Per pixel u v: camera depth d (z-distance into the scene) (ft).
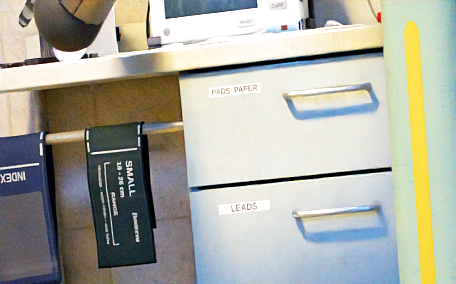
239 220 6.556
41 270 6.798
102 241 6.724
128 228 6.697
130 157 6.645
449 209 4.754
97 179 6.678
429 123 4.748
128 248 6.709
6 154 6.753
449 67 4.699
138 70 6.490
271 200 6.519
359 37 6.305
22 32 8.593
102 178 6.672
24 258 6.800
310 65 6.412
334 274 6.513
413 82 4.767
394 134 4.863
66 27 5.152
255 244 6.557
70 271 8.731
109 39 7.561
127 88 8.528
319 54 6.407
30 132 8.663
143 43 8.416
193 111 6.528
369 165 6.424
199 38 7.431
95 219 6.716
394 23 4.786
